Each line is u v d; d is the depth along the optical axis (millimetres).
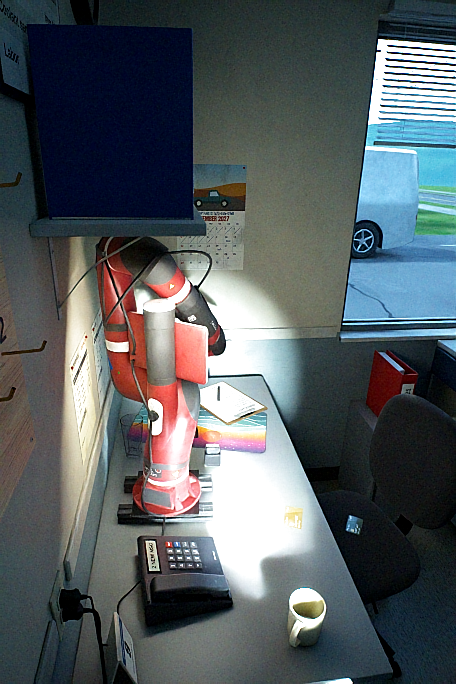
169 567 1062
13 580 593
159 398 1149
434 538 2149
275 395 2272
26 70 674
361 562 1471
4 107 612
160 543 1126
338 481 2532
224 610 1019
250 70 1670
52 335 842
